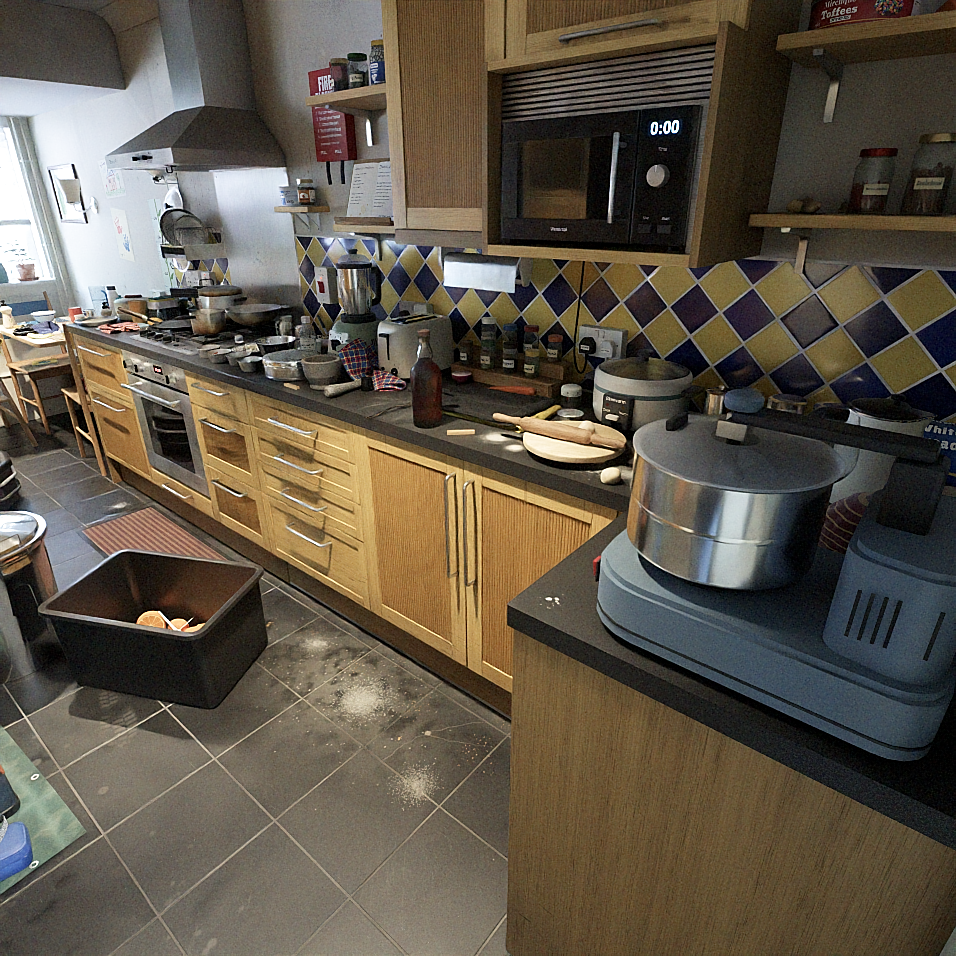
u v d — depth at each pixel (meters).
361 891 1.409
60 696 1.969
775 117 1.343
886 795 0.635
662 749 0.820
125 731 1.841
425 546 1.780
